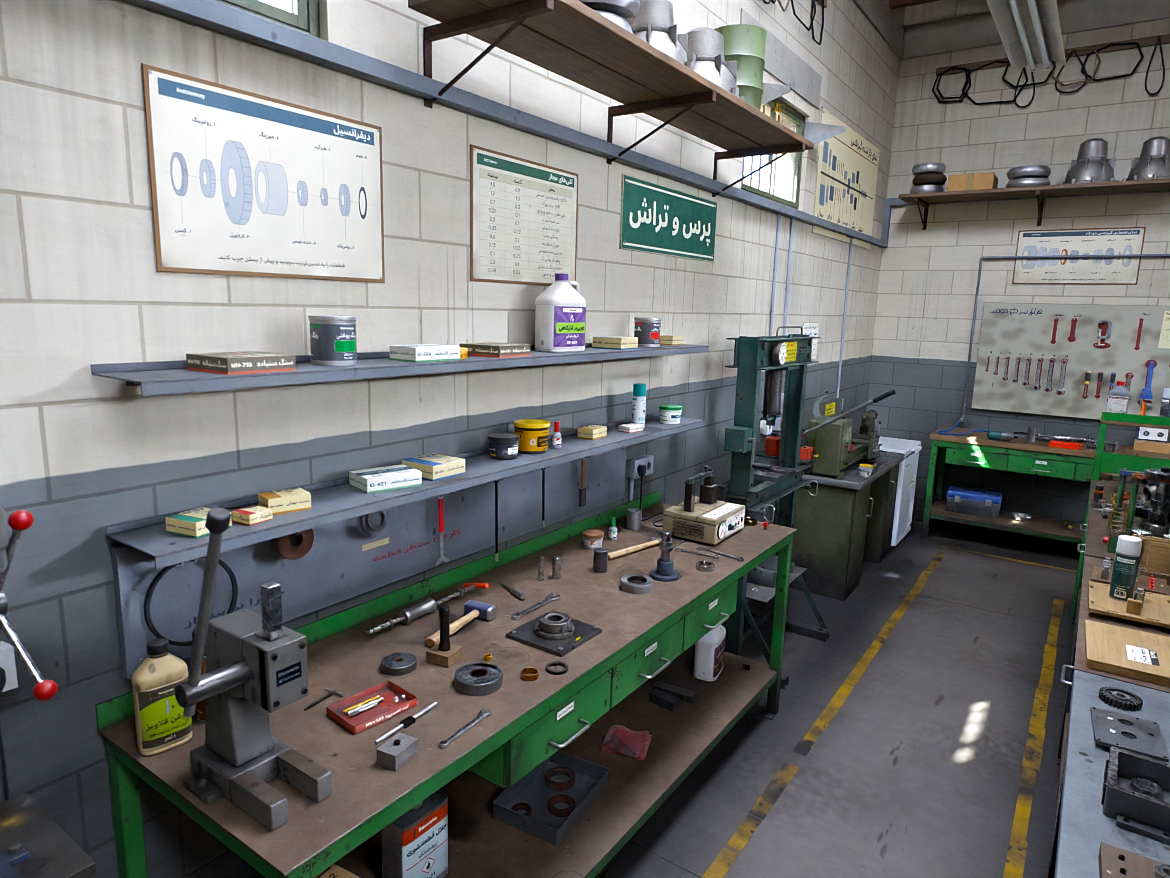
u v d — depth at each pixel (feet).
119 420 5.160
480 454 8.096
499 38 6.441
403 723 5.395
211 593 3.887
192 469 5.626
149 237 5.173
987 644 13.636
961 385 20.568
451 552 7.943
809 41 14.799
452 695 5.866
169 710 5.019
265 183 5.799
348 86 6.323
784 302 15.453
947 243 20.310
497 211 7.990
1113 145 17.970
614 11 7.352
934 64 19.932
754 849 8.284
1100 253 18.374
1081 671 6.560
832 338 18.498
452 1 6.282
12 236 4.532
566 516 9.649
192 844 6.007
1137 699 5.985
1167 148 16.629
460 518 7.993
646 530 10.351
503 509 8.572
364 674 6.156
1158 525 9.874
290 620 6.507
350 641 6.743
